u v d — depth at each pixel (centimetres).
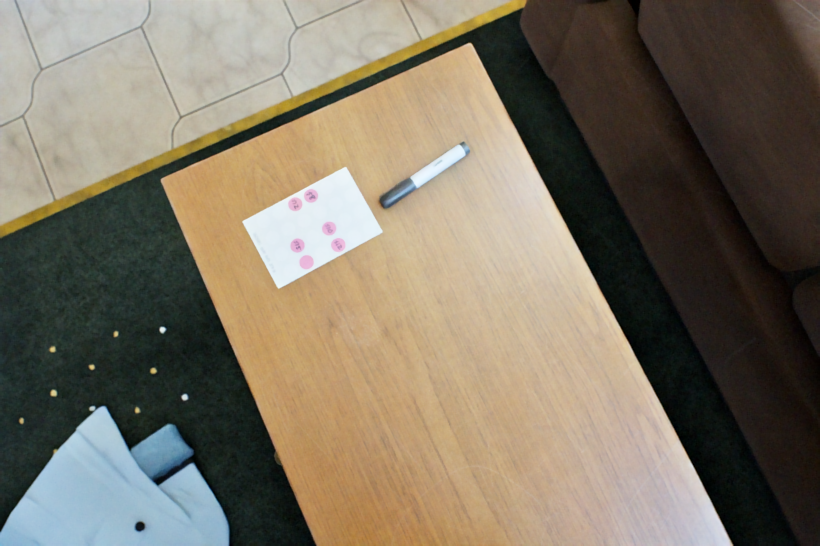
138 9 186.7
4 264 174.6
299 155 102.1
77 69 183.7
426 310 98.2
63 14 186.5
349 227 100.1
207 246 99.7
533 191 101.3
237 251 99.6
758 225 127.2
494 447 95.0
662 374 170.4
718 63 107.2
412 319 97.9
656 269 165.4
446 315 98.1
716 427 168.2
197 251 99.5
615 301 173.5
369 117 103.1
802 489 143.5
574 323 97.9
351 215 100.4
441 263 99.4
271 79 183.4
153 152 179.8
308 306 98.2
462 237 100.0
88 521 162.8
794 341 131.9
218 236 99.9
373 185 101.3
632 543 92.9
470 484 94.1
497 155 102.2
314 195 100.9
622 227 176.7
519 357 97.1
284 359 96.9
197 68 183.8
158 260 174.9
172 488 164.3
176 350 171.0
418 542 92.8
